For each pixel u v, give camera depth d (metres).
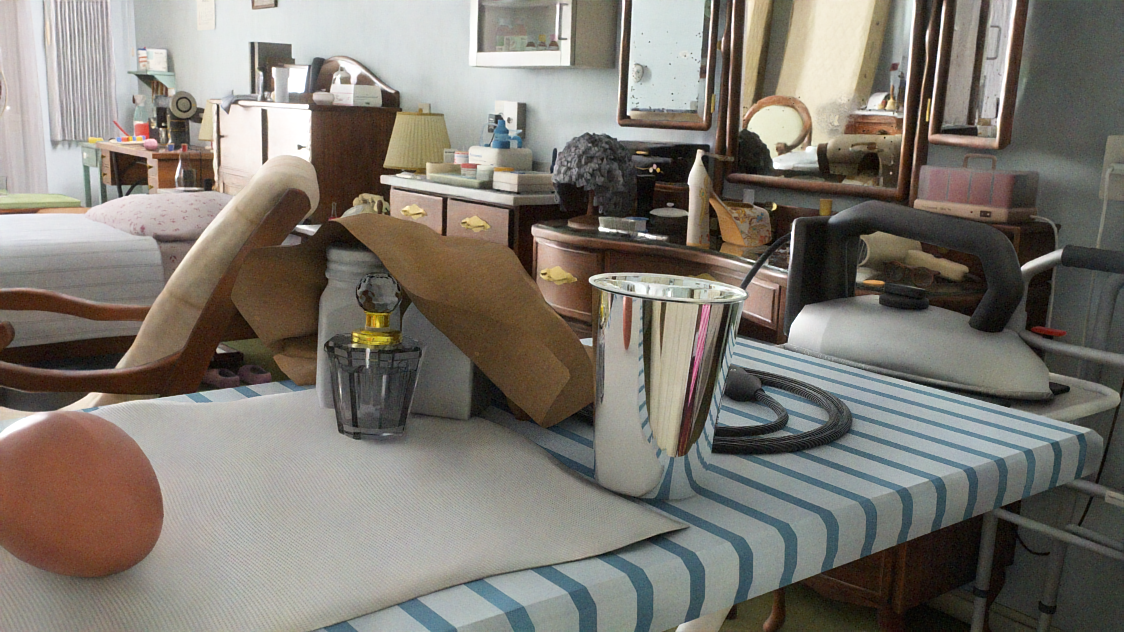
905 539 0.545
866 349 0.834
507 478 0.530
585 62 2.929
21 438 0.394
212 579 0.410
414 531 0.461
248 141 4.211
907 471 0.567
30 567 0.415
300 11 4.543
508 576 0.423
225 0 5.175
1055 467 0.629
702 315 0.482
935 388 0.795
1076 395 0.811
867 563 1.955
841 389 0.730
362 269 0.617
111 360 3.584
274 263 0.645
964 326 0.806
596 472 0.524
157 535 0.402
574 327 2.545
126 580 0.407
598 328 0.505
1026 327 2.029
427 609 0.393
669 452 0.499
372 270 0.620
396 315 0.625
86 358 3.598
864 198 2.388
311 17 4.467
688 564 0.447
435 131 3.487
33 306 2.337
